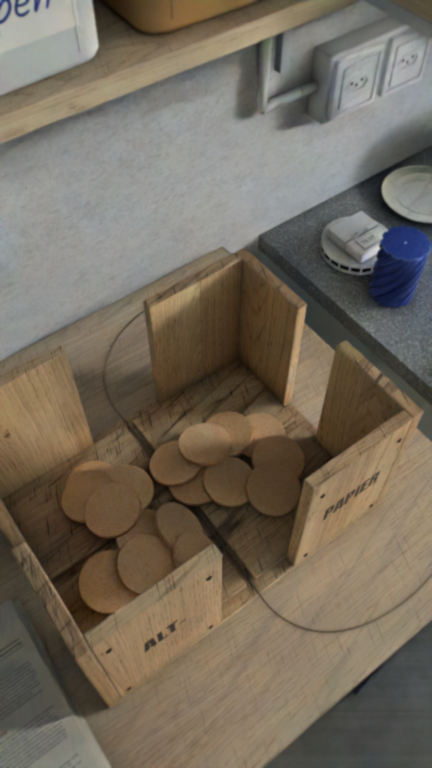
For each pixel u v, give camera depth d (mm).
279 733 656
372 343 984
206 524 772
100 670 562
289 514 773
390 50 922
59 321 947
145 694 677
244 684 682
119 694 656
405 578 746
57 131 738
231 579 729
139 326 958
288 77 899
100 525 733
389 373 995
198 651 701
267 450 807
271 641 707
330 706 672
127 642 555
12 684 666
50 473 804
